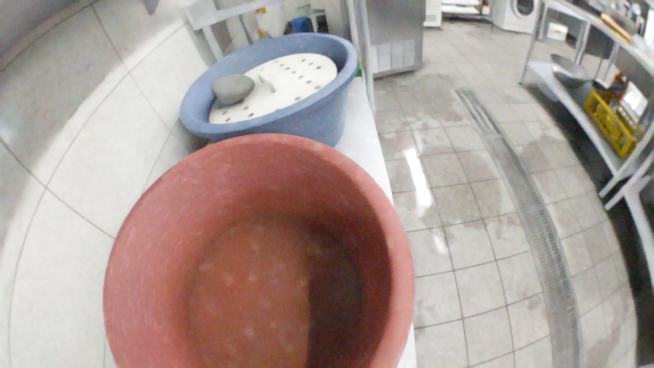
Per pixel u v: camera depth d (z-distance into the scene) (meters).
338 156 0.370
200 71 0.876
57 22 0.214
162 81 0.646
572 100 0.987
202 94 0.694
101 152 0.415
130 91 0.508
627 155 0.622
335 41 0.661
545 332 0.565
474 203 0.996
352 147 0.717
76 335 0.234
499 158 1.183
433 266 0.876
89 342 0.259
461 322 0.716
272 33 2.031
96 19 0.332
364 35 0.852
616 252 0.584
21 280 0.151
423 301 0.803
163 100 0.656
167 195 0.435
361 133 0.746
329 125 0.614
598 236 0.685
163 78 0.650
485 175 1.068
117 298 0.296
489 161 1.111
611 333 0.369
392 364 0.194
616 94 0.998
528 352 0.546
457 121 1.320
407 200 1.077
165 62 0.653
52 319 0.192
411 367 0.355
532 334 0.585
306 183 0.459
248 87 0.635
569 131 1.106
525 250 0.802
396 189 1.123
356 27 1.336
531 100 1.338
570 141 1.060
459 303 0.762
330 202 0.445
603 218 0.720
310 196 0.482
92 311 0.303
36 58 0.190
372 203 0.313
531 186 0.969
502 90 1.442
